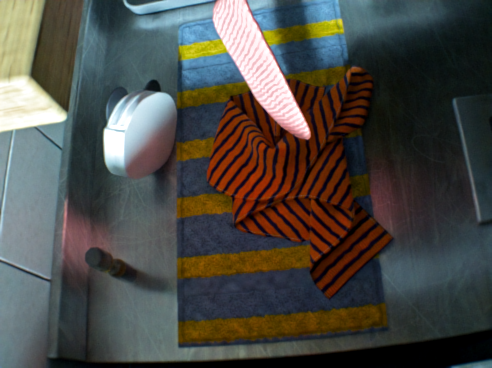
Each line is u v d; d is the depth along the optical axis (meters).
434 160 0.550
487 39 0.600
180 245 0.566
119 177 0.626
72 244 0.553
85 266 0.572
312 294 0.511
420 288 0.493
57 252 0.531
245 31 0.405
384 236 0.520
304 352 0.490
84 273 0.566
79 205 0.584
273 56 0.409
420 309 0.484
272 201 0.561
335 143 0.570
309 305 0.507
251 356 0.499
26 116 0.122
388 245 0.521
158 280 0.557
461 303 0.476
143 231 0.587
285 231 0.541
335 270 0.515
